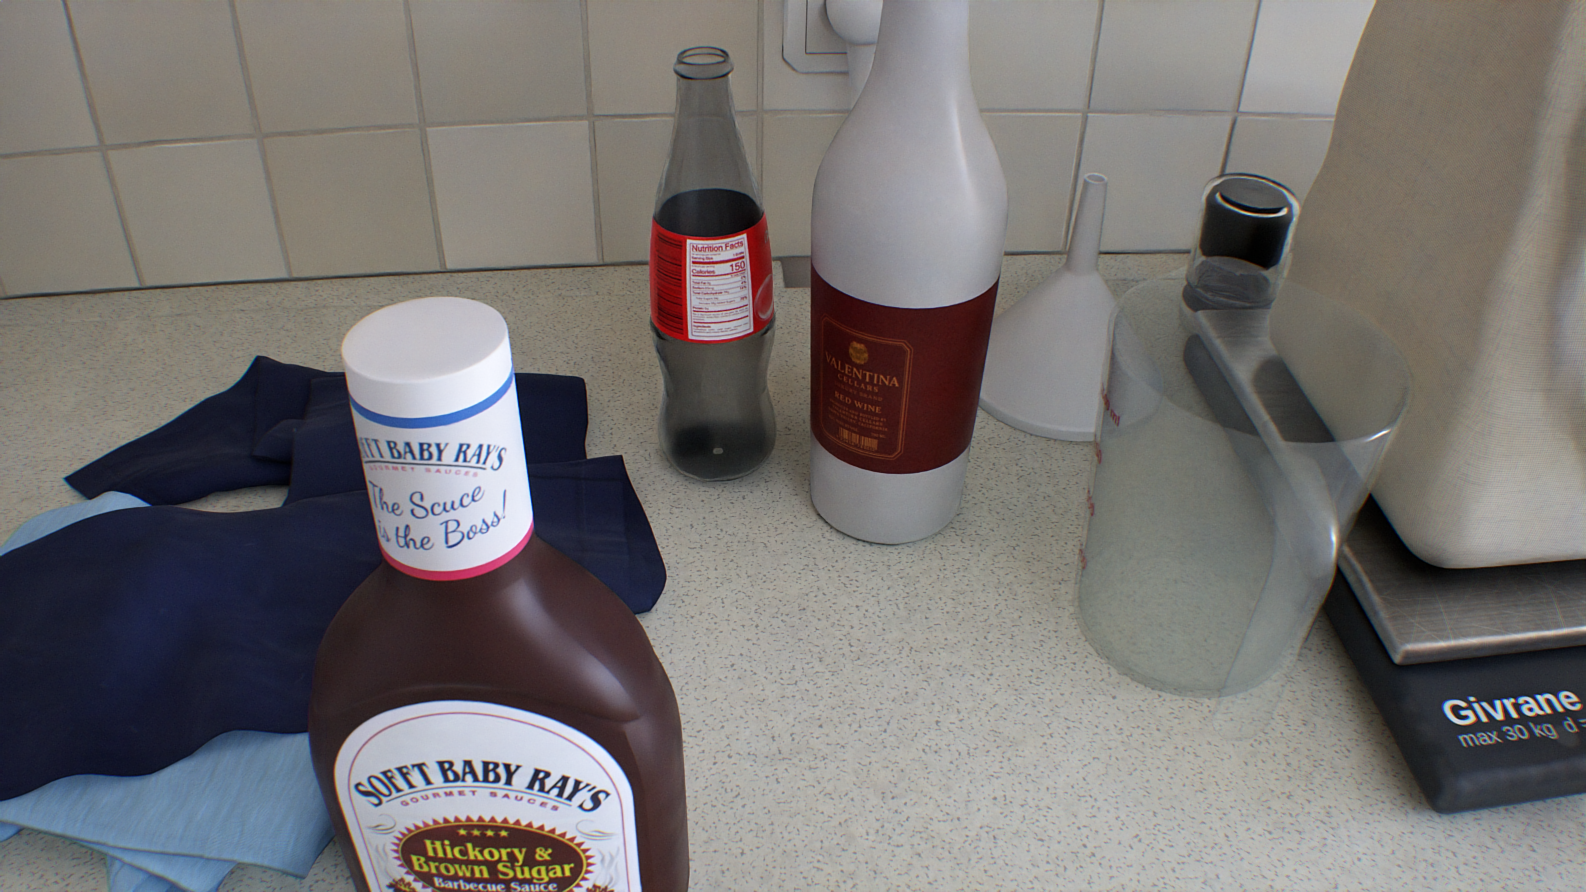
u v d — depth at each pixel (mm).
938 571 574
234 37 669
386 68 691
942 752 492
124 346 712
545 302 752
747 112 731
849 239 491
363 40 679
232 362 699
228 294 758
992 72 725
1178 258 810
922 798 475
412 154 725
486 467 298
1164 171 775
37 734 446
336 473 595
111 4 647
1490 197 446
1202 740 496
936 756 491
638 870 375
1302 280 592
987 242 493
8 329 727
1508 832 456
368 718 333
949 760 489
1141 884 443
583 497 590
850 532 586
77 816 429
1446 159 478
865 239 486
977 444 649
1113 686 520
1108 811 469
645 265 788
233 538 533
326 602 517
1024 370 657
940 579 570
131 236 738
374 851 365
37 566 518
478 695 327
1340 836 458
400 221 752
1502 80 438
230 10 659
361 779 346
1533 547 490
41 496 603
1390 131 512
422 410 281
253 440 628
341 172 728
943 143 471
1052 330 650
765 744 495
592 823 355
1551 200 414
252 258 757
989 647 537
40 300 754
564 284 769
